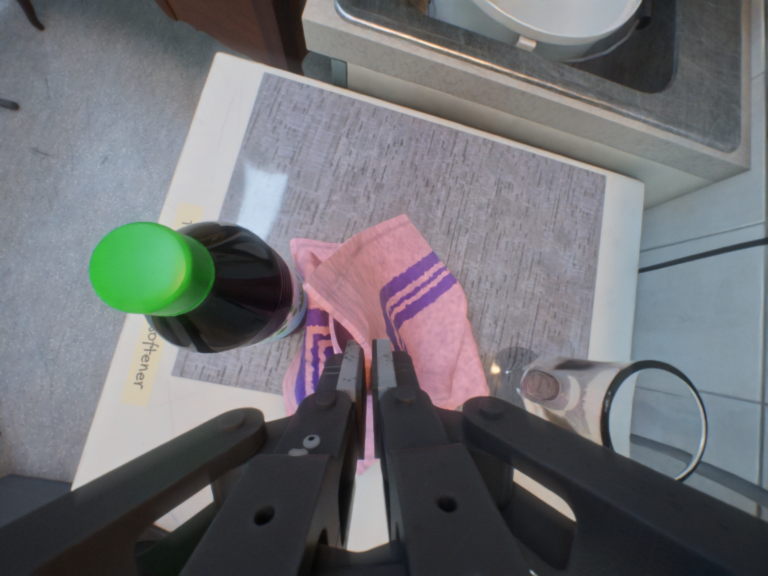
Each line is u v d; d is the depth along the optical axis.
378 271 0.240
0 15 1.061
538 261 0.330
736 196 0.340
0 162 1.008
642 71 0.372
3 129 1.021
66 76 1.073
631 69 0.391
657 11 0.369
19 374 0.948
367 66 0.305
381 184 0.312
